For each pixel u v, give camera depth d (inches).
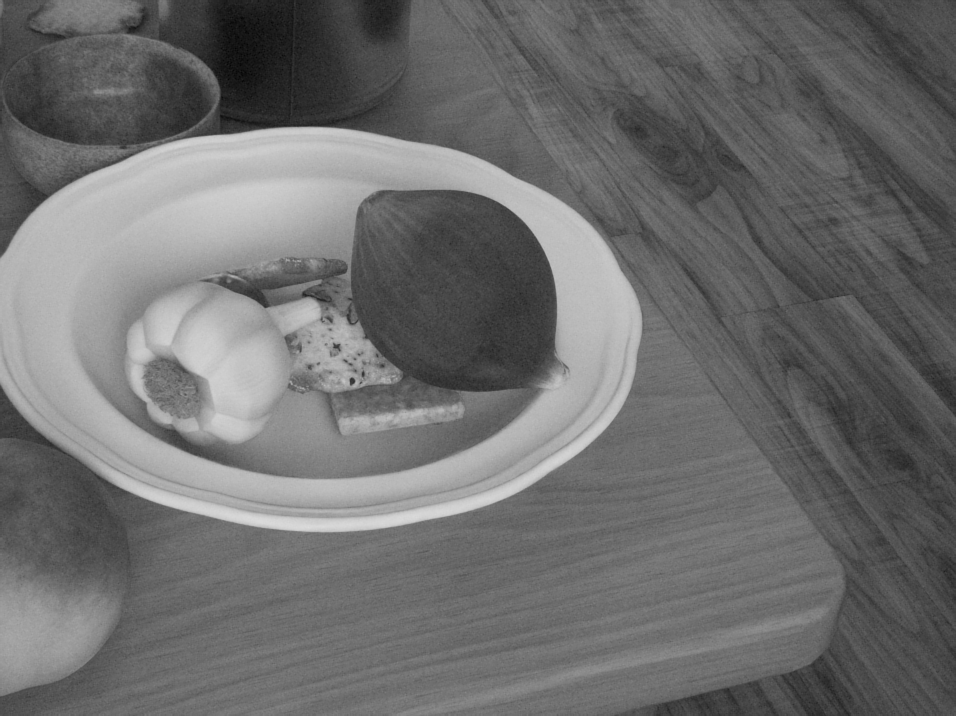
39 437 29.59
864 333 79.68
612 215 84.61
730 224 84.87
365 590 27.73
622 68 94.27
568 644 27.27
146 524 28.36
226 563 27.90
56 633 24.32
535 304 28.20
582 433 27.81
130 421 27.65
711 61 95.53
